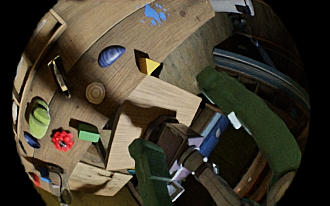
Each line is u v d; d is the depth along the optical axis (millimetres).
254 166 874
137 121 554
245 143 1781
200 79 77
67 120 203
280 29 763
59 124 192
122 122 505
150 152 96
